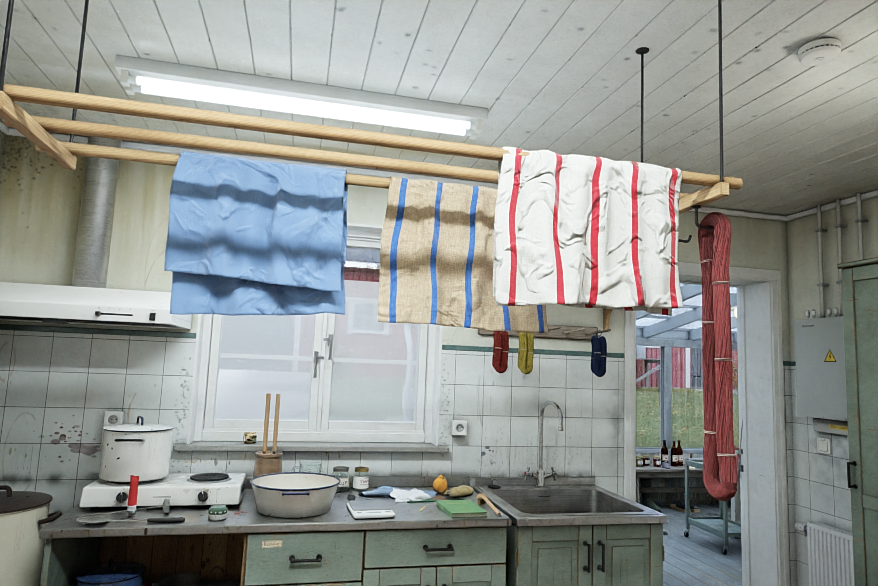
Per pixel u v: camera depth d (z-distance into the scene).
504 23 1.678
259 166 1.454
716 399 1.428
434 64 1.922
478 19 1.663
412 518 2.293
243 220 1.434
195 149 2.810
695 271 3.369
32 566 2.177
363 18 1.681
